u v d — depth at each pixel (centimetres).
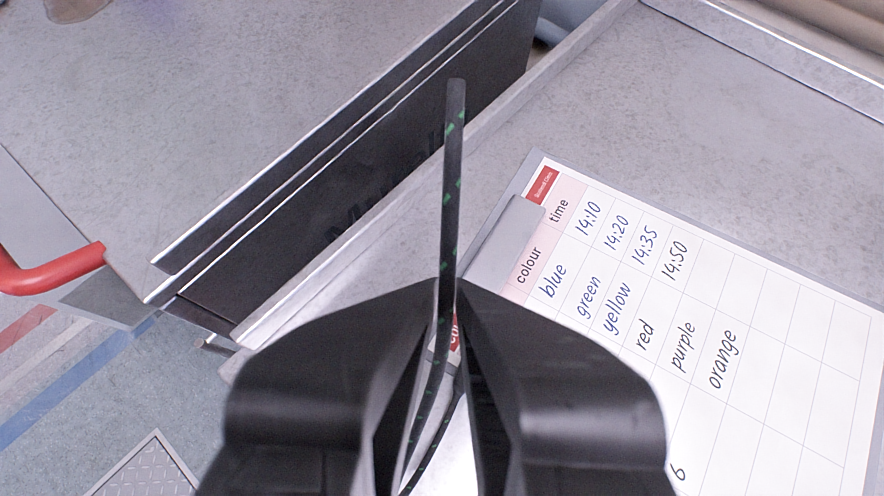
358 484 5.3
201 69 43.4
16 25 46.7
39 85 42.7
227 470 5.1
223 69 43.4
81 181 37.7
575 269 33.1
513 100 37.9
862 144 38.4
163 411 119.2
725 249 33.7
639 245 33.9
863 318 31.2
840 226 34.9
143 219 35.9
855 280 32.9
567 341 7.1
